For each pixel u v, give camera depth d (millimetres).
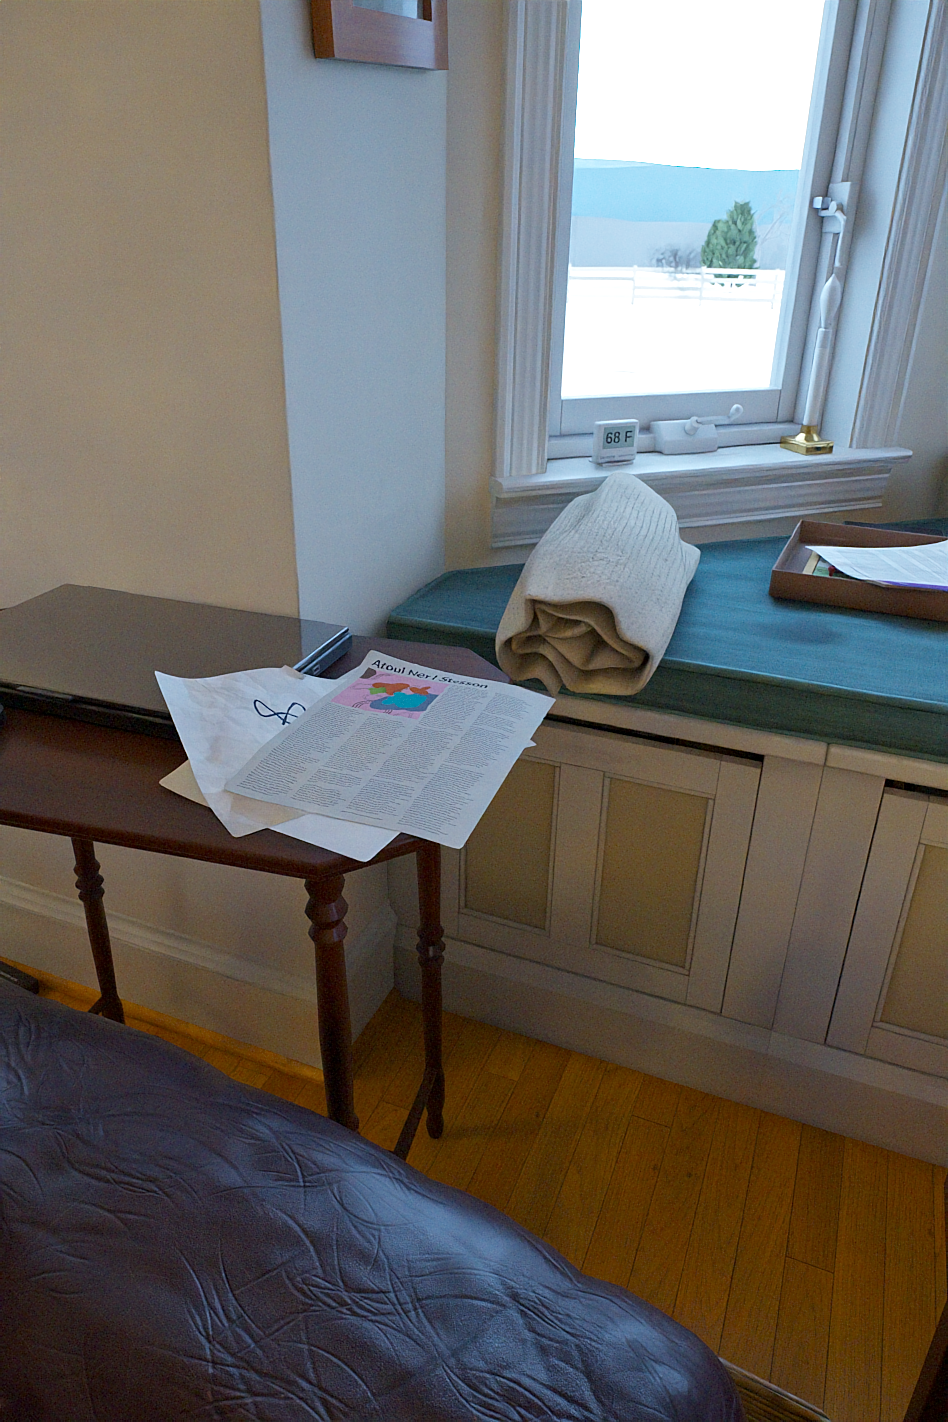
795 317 1700
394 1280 519
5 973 1589
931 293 1659
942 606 1286
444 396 1402
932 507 1863
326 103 1004
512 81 1249
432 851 1128
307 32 953
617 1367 494
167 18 919
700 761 1237
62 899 1532
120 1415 473
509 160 1288
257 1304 502
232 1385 471
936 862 1177
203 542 1149
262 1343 487
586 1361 492
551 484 1469
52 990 1598
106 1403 476
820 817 1202
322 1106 1394
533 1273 533
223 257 994
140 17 928
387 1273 522
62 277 1078
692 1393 501
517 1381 478
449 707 950
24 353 1140
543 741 1315
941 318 1688
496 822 1410
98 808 780
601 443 1539
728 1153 1333
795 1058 1345
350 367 1144
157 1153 579
